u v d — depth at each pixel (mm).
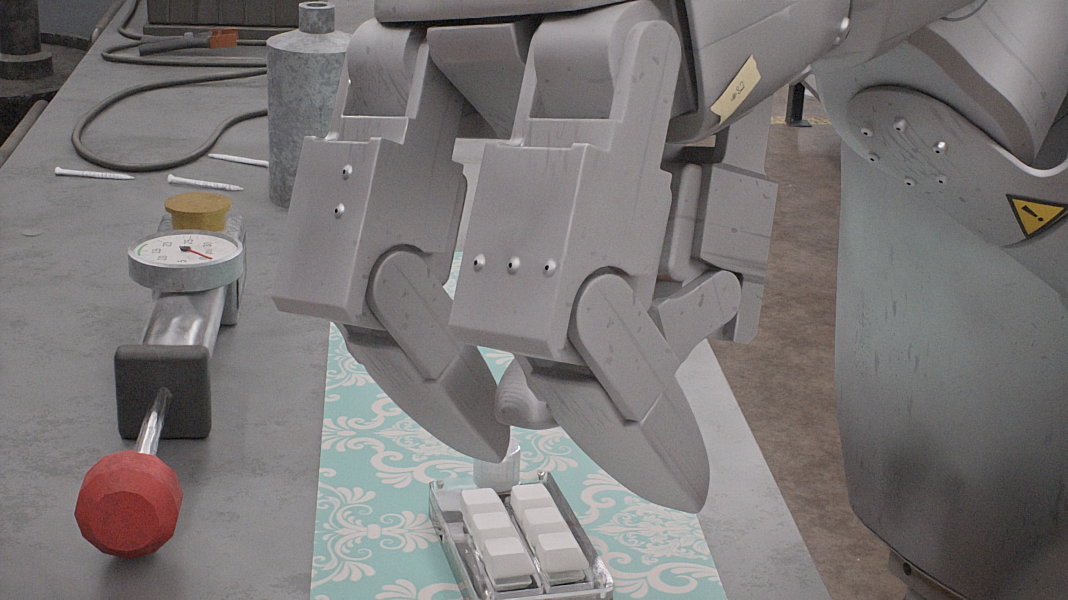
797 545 704
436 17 304
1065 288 412
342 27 1653
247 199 1118
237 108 1340
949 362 711
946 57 367
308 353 875
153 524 652
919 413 737
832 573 2393
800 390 3005
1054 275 409
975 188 392
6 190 1113
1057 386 667
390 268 311
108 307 923
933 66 370
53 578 653
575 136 276
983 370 694
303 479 740
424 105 314
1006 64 375
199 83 1413
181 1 1564
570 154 267
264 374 847
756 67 290
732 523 719
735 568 683
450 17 301
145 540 654
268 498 722
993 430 699
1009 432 692
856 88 394
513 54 292
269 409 808
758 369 3088
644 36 272
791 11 298
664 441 286
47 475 733
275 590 651
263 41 1556
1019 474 694
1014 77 376
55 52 2017
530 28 293
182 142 1240
